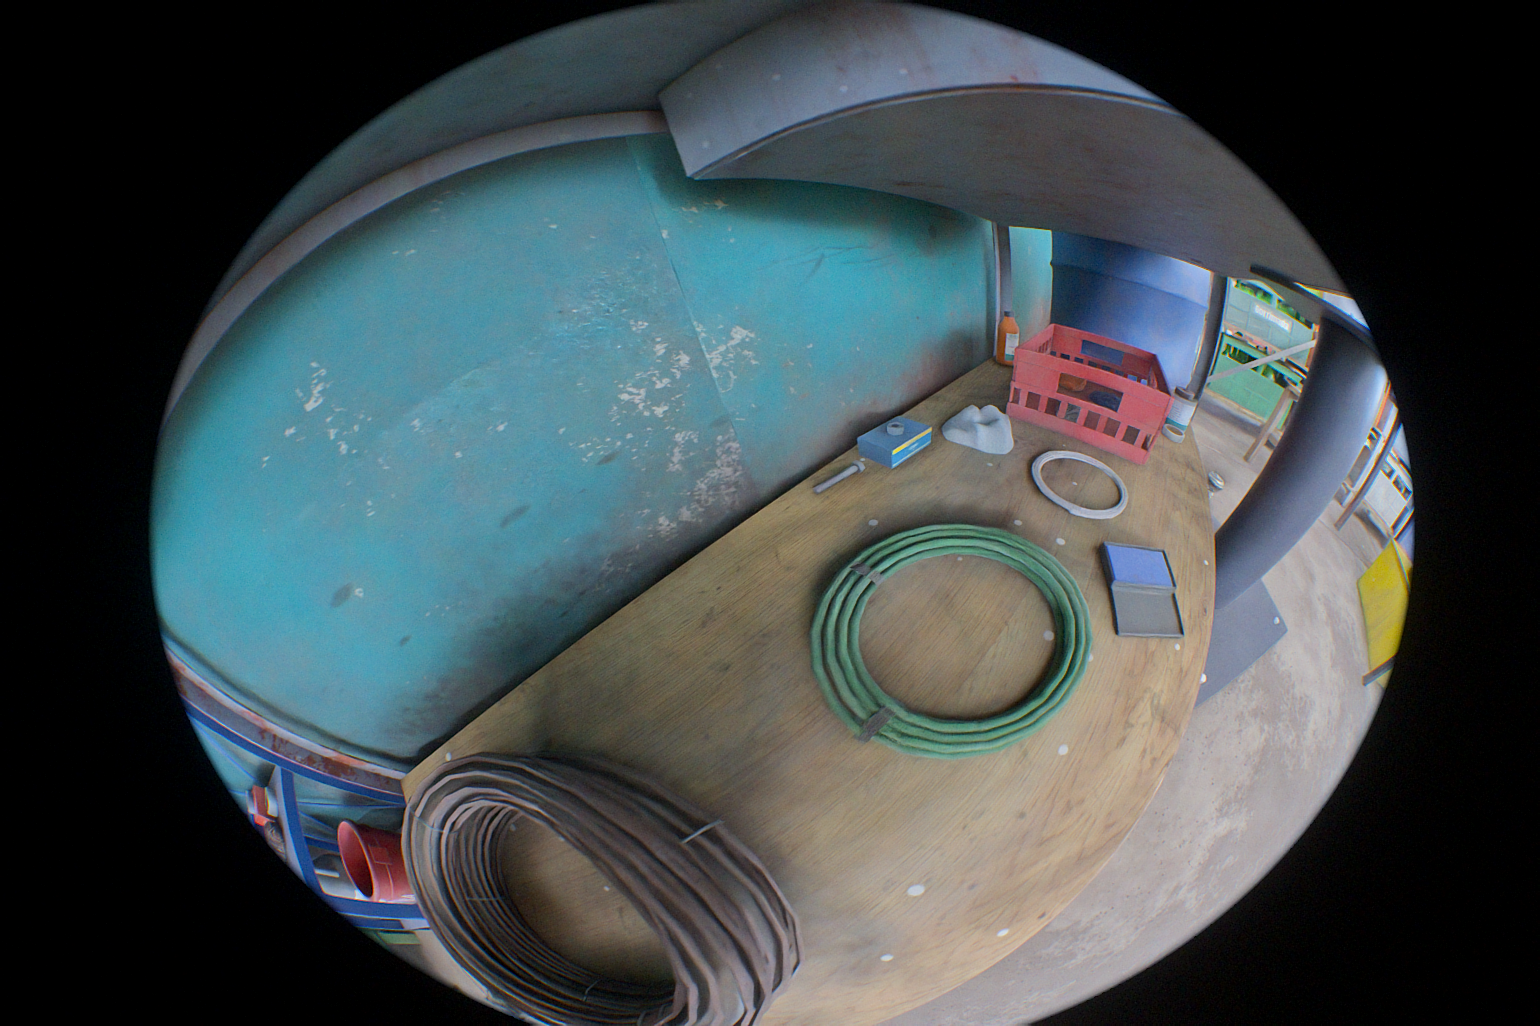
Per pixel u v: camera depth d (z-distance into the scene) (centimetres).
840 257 38.9
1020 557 34.8
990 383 71.7
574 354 26.8
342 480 15.2
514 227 14.6
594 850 11.9
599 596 43.7
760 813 22.5
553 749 28.7
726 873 14.9
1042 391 49.4
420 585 25.0
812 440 57.1
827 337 46.7
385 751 22.1
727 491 50.4
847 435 62.8
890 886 14.7
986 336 84.6
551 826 13.5
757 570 43.7
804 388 49.6
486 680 35.0
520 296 19.8
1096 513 37.5
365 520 18.3
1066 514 39.6
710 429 42.8
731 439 45.9
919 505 46.5
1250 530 24.8
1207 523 30.3
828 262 38.3
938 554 39.1
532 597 36.3
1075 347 61.9
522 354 23.4
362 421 14.9
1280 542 18.3
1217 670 27.1
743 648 36.0
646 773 26.4
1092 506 39.4
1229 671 25.3
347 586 17.9
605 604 45.0
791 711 29.9
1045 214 27.3
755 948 7.1
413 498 21.8
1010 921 7.7
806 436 55.6
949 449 54.6
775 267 34.3
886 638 33.7
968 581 36.4
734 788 24.7
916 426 54.5
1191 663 19.6
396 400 16.8
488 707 36.4
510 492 29.4
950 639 32.0
